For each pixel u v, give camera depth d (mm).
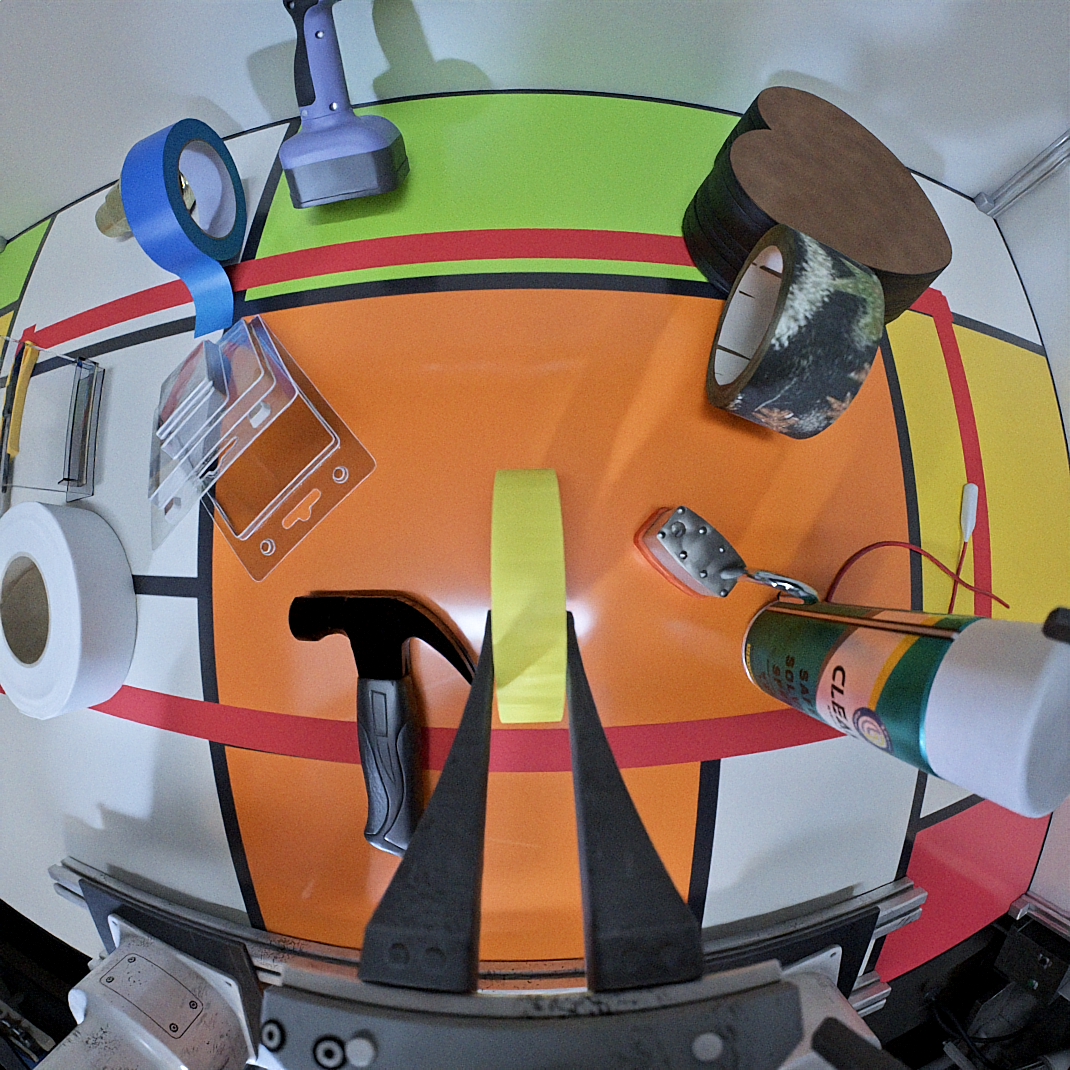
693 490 261
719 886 237
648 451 263
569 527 257
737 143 207
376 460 258
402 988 62
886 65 198
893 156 213
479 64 263
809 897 236
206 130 197
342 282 269
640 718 248
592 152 286
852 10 160
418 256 272
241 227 266
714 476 263
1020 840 239
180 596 246
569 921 233
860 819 243
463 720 124
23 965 615
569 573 255
